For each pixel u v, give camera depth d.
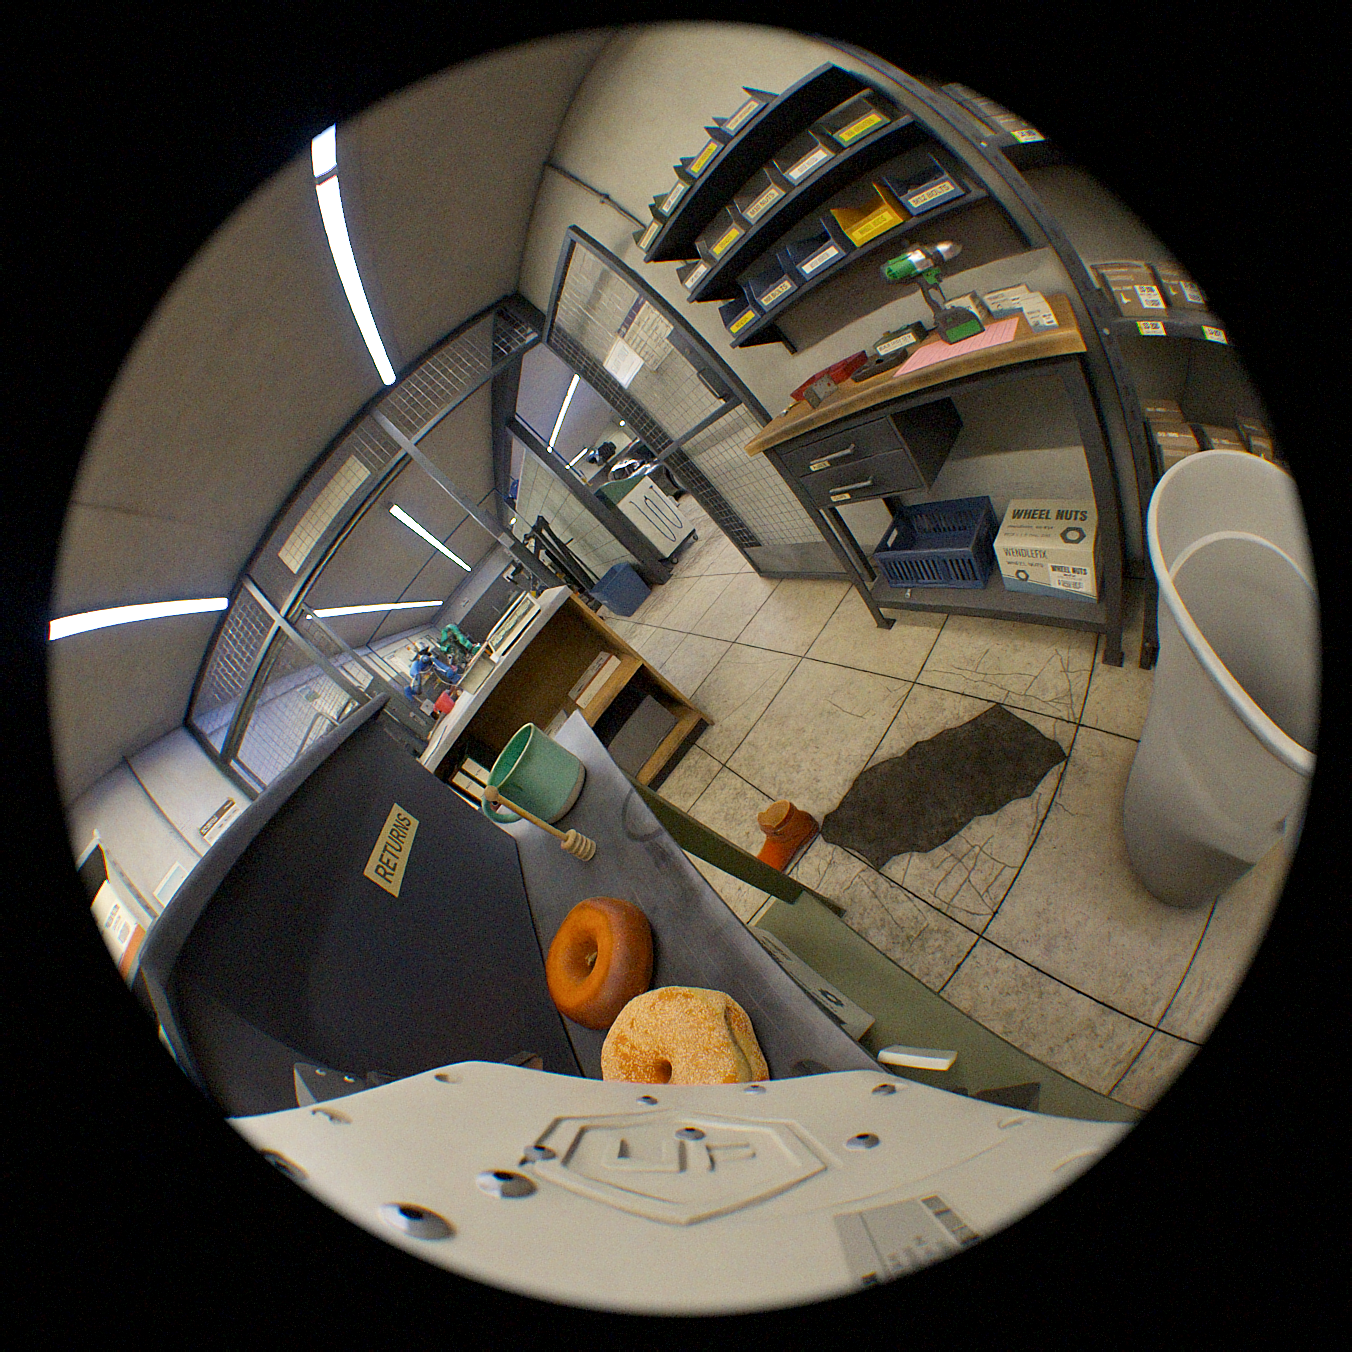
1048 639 0.897
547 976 0.205
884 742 1.180
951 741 1.001
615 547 4.208
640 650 3.297
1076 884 0.493
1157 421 0.259
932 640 1.275
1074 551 0.648
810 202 0.504
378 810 0.250
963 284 0.535
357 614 3.732
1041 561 0.767
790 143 0.364
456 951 0.192
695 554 4.035
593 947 0.220
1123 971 0.259
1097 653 0.730
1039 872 0.587
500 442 3.582
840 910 0.906
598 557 5.053
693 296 0.921
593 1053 0.170
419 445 2.321
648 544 4.217
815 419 0.873
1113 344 0.202
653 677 1.901
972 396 0.833
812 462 1.008
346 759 0.260
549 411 4.508
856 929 0.843
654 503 4.040
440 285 1.026
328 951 0.106
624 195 0.757
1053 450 0.738
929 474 0.829
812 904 0.767
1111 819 0.500
